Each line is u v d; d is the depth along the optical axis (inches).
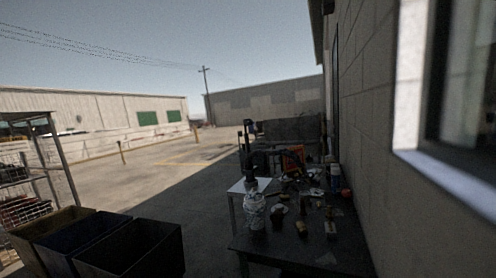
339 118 80.38
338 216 42.62
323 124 324.00
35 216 98.61
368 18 28.44
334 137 116.52
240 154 175.86
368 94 29.93
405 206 17.43
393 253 20.92
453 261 11.08
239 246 36.67
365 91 32.40
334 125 114.13
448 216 11.39
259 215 39.40
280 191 57.65
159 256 55.90
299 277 56.51
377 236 27.15
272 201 53.09
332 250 33.03
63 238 70.80
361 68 34.29
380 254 25.91
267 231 40.23
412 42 18.69
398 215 19.17
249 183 74.07
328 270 29.37
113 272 63.09
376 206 27.25
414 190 15.58
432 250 13.23
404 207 17.66
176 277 62.99
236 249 35.97
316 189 56.88
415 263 15.76
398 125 20.72
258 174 173.53
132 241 69.93
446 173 14.21
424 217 14.16
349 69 48.46
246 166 73.92
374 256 29.03
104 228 83.77
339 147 85.12
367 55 29.80
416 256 15.62
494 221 8.68
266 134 158.61
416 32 18.40
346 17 51.16
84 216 80.19
